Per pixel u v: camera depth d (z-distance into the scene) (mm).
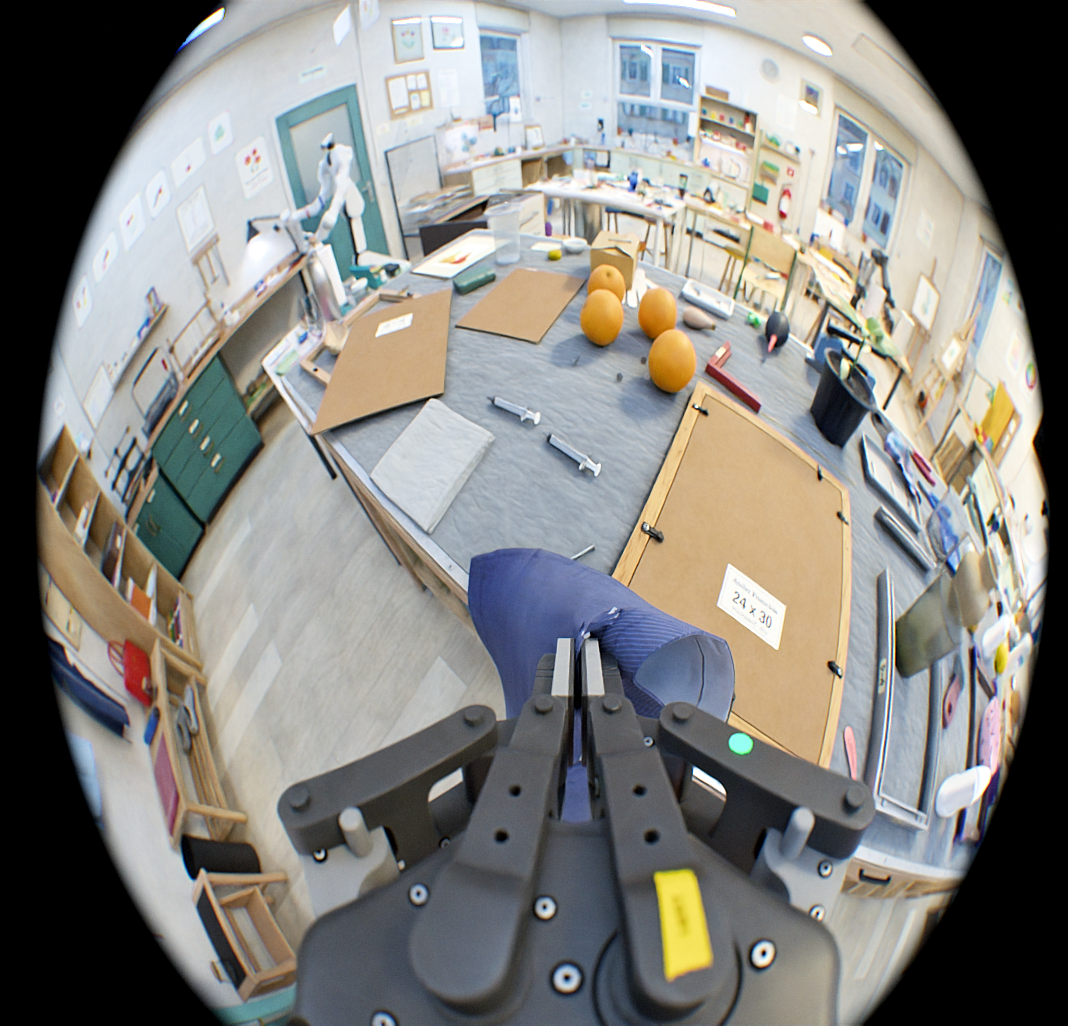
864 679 195
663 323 428
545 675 101
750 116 2132
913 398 1980
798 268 3039
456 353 483
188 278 994
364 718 1013
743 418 361
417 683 1087
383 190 2327
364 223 2351
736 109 2194
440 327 504
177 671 828
